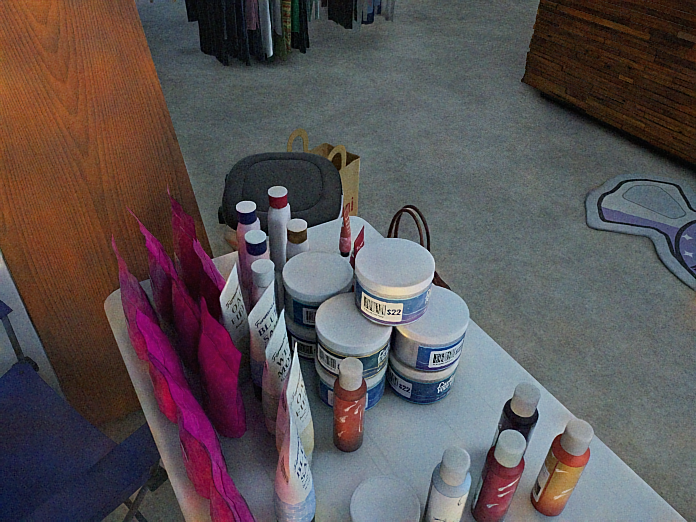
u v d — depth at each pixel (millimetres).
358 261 851
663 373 1978
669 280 2366
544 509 799
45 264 1384
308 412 791
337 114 3544
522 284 2329
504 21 5105
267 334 857
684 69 2870
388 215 2696
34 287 1402
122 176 1360
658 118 3069
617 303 2251
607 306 2236
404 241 892
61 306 1470
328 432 907
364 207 2745
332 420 925
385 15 4457
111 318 1100
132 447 1039
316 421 923
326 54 4366
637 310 2222
